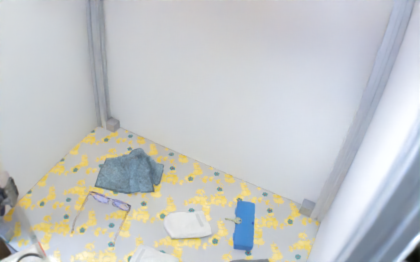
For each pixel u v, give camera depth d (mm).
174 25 950
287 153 1036
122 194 1098
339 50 783
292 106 936
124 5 981
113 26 1047
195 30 931
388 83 696
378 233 247
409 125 389
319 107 899
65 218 1006
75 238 961
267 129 1019
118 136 1285
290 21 798
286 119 969
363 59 767
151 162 1141
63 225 987
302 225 1071
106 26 1060
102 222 1014
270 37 847
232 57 931
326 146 958
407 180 209
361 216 288
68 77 1060
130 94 1191
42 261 197
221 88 1008
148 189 1112
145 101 1178
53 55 958
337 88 843
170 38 983
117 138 1277
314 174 1035
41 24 863
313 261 818
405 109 442
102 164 1180
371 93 774
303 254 994
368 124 813
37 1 812
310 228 1064
